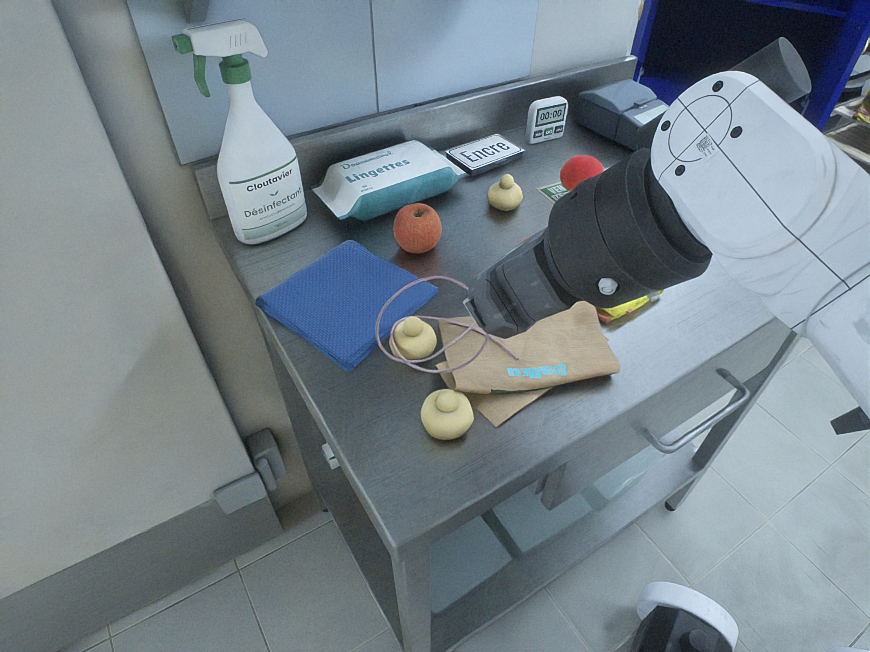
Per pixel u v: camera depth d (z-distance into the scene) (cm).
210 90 68.7
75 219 62.6
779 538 134.8
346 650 116.8
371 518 49.8
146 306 74.8
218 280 87.8
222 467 105.1
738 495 143.2
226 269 87.3
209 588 125.3
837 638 118.2
